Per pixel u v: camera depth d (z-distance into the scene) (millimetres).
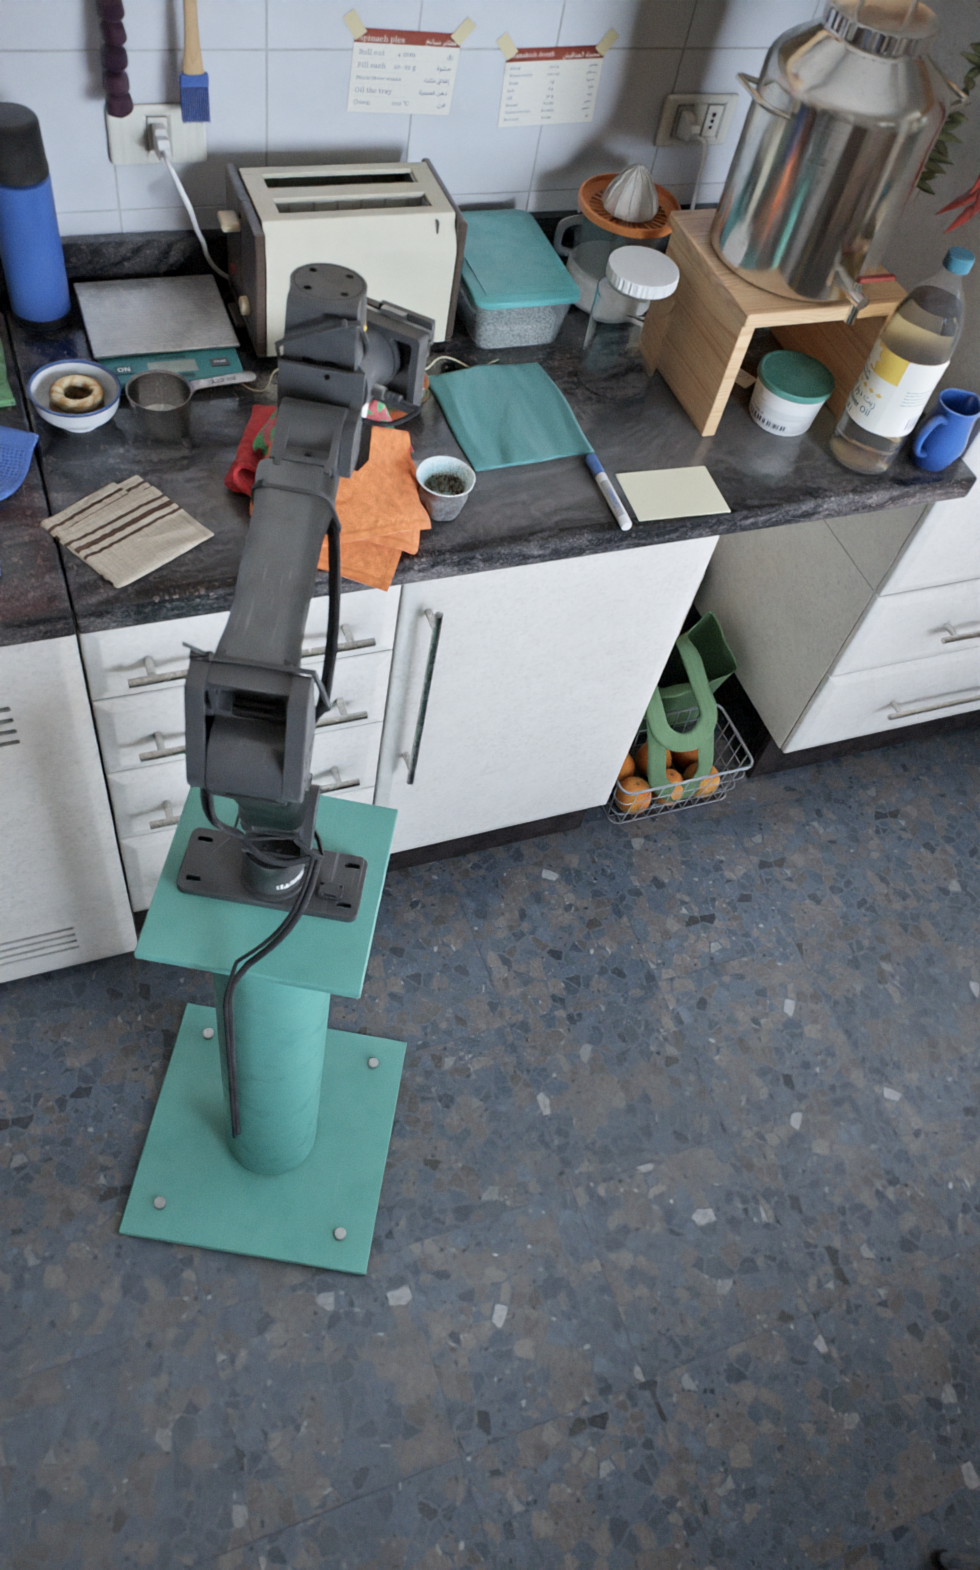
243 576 848
